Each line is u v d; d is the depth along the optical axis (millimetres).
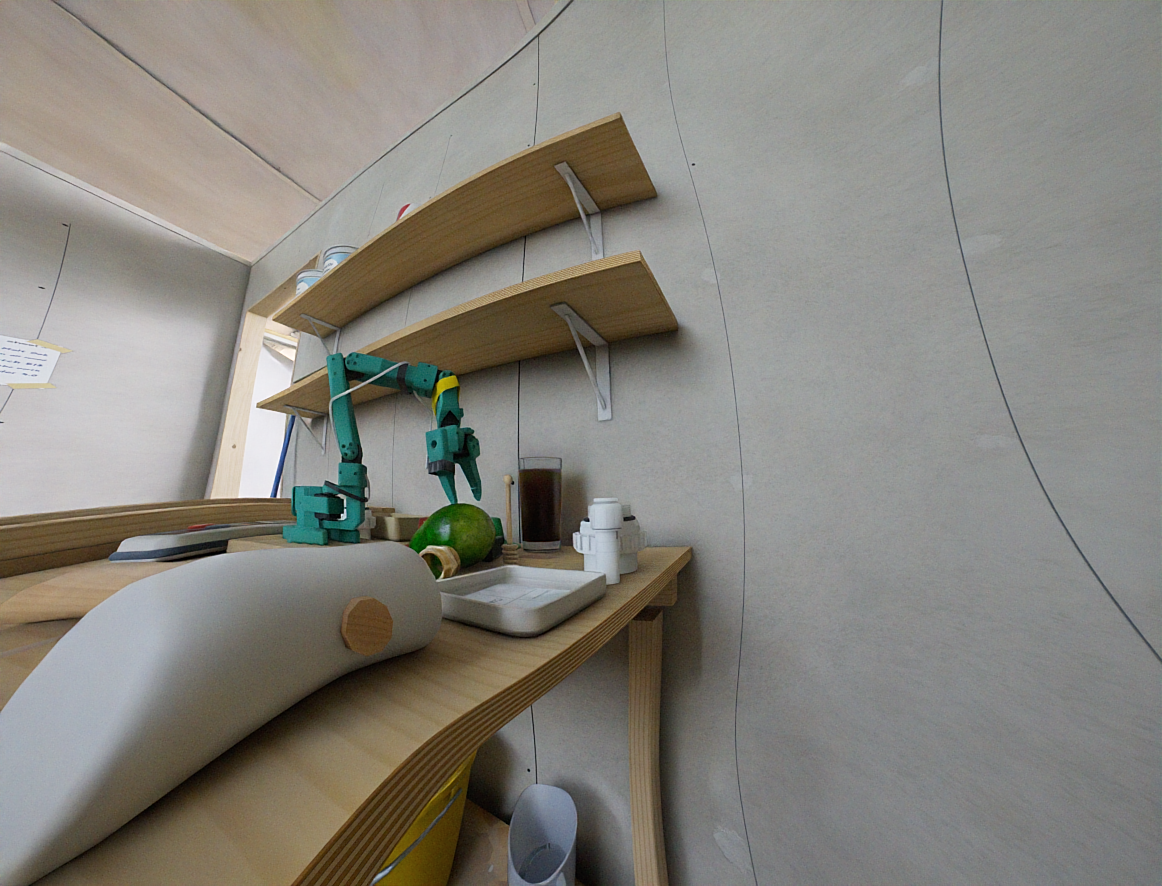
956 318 432
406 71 1599
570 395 690
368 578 129
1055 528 374
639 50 769
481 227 754
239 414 1741
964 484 403
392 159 1260
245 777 85
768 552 512
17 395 1385
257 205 2325
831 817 415
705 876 464
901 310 462
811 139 555
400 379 446
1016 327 409
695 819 475
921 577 407
